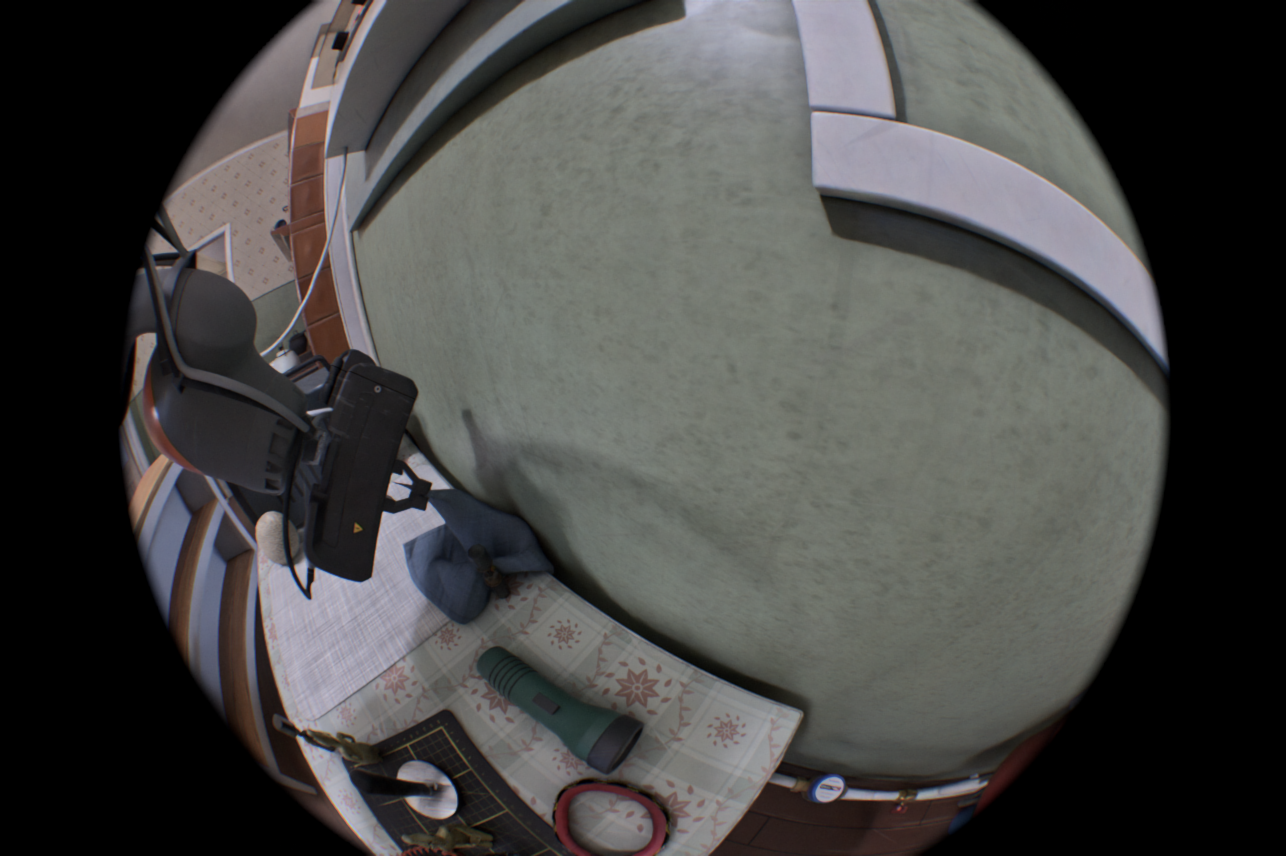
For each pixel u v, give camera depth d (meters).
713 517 0.165
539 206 0.139
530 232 0.151
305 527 0.148
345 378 0.197
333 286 1.001
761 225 0.091
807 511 0.129
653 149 0.097
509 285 0.180
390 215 0.265
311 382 0.349
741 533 0.158
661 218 0.110
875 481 0.104
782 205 0.084
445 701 0.178
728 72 0.066
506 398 0.242
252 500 0.226
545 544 0.352
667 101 0.083
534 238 0.151
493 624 0.264
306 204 0.697
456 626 0.254
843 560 0.126
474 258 0.191
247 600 0.391
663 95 0.082
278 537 0.231
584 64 0.086
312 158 0.593
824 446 0.112
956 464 0.080
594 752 0.134
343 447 0.194
